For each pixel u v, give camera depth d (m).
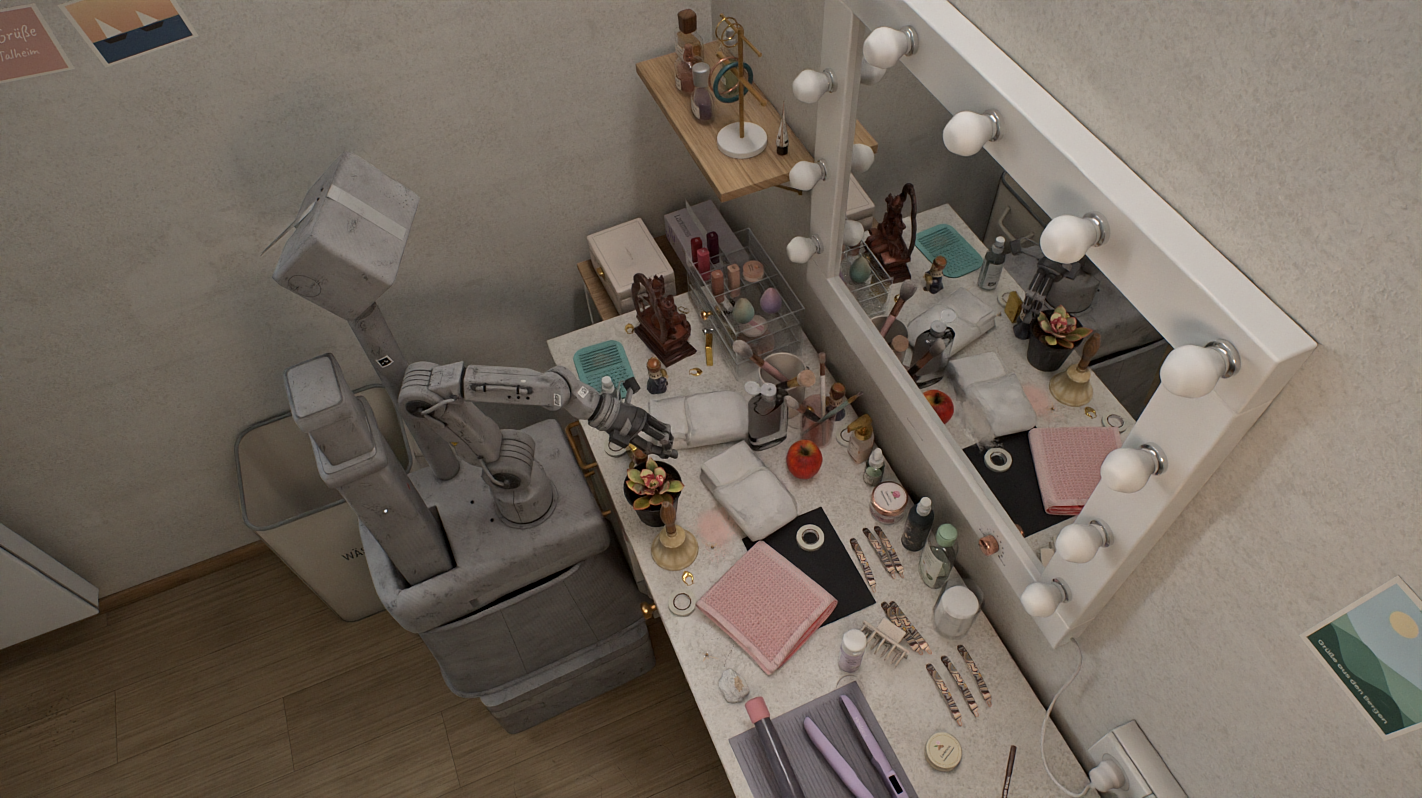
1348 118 0.612
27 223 1.500
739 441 1.657
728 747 1.344
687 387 1.734
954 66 0.953
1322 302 0.682
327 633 2.286
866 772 1.312
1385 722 0.765
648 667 2.170
